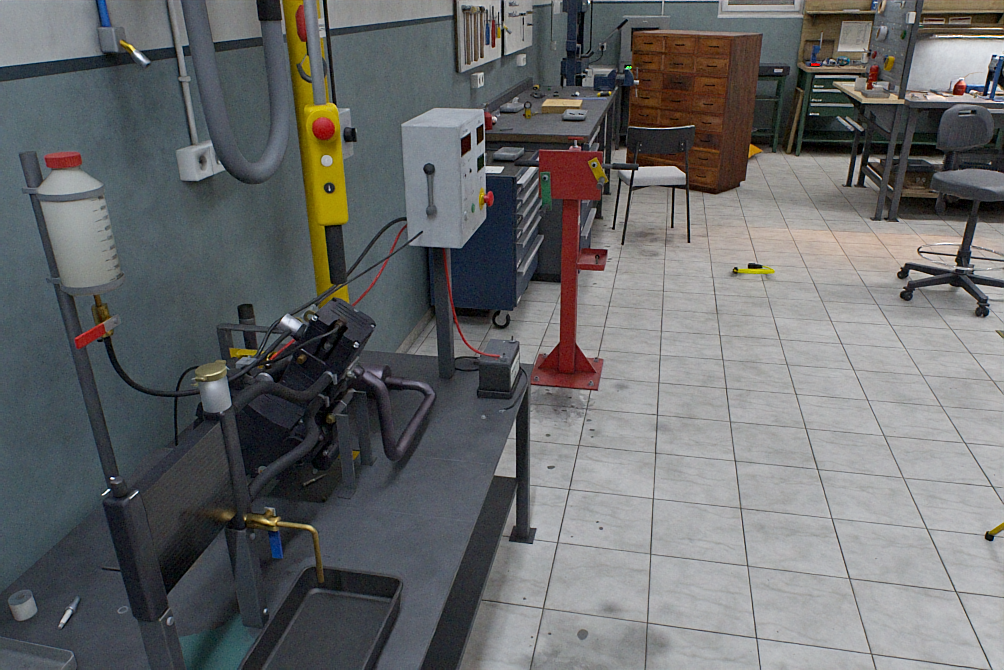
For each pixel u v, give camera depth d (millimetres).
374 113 3202
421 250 3979
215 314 2150
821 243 5450
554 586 2335
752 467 2908
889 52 5928
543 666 2059
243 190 2245
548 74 7662
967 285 4340
